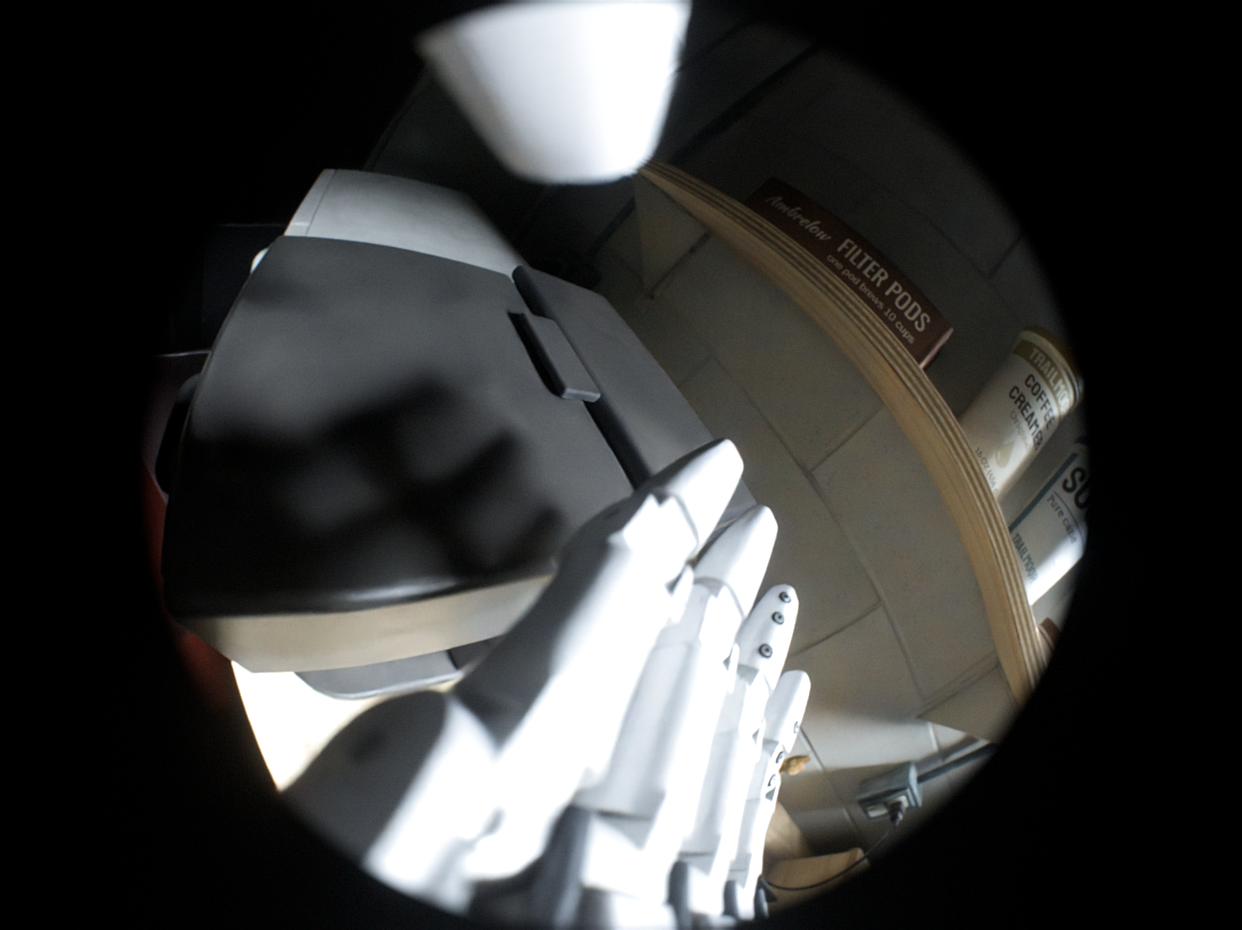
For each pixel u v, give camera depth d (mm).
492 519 105
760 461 472
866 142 275
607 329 235
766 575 469
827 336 400
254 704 142
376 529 78
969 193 188
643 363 233
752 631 72
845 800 323
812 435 425
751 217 225
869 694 352
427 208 397
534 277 221
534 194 721
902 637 334
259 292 79
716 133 440
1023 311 185
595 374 181
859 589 384
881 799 244
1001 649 172
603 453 161
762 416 467
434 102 359
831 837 310
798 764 326
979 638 244
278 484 63
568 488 134
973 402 188
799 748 410
